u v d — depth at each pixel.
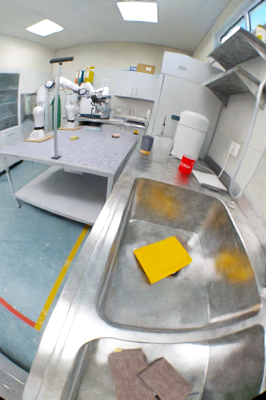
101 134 1.767
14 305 0.557
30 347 0.334
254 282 0.226
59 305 0.165
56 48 1.814
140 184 0.617
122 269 0.488
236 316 0.208
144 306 0.372
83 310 0.169
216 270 0.434
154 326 0.309
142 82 2.133
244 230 0.401
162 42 1.568
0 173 1.830
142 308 0.365
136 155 0.838
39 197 1.315
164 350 0.229
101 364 0.174
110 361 0.182
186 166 0.706
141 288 0.431
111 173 0.878
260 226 0.371
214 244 0.521
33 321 0.526
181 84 0.814
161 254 0.548
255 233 0.390
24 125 2.385
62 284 0.864
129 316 0.336
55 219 1.407
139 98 2.344
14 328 0.400
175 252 0.564
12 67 1.187
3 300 0.538
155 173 0.661
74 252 1.140
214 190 0.640
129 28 1.205
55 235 1.238
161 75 0.806
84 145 1.250
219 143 0.878
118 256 0.531
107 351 0.219
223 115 0.810
